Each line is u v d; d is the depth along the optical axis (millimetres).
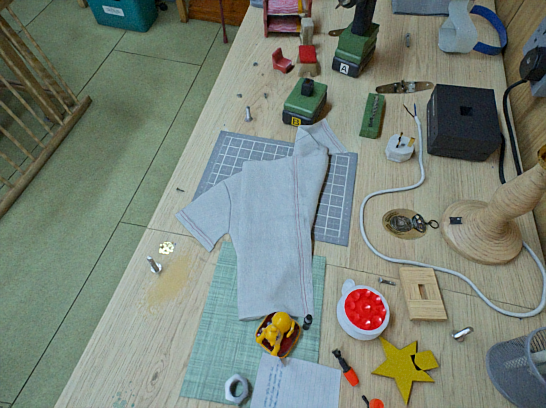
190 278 586
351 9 1037
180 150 1923
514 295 579
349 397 496
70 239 1624
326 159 700
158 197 1752
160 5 2637
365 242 625
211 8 2523
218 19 2559
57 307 1459
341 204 666
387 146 722
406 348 523
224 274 588
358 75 872
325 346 530
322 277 587
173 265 599
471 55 918
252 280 575
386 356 517
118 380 507
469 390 505
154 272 585
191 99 2147
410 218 651
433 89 850
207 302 562
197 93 2177
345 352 526
